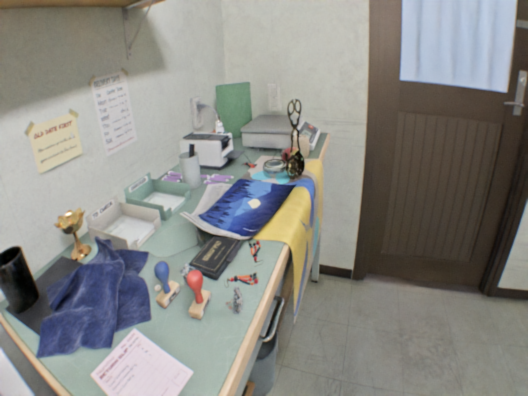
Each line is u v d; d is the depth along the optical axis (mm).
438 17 1027
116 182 816
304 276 775
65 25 569
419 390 960
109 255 531
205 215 727
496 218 1192
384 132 1310
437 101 1149
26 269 435
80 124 663
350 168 1395
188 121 1180
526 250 1116
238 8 1311
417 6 1050
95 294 453
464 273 1370
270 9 1256
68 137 629
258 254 587
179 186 839
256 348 542
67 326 397
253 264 560
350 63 1211
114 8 715
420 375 1017
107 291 454
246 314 449
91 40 657
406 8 1074
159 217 699
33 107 521
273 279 518
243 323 432
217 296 488
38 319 416
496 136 1079
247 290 497
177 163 1131
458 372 975
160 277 450
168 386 335
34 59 505
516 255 1150
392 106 1250
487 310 1211
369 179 1361
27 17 467
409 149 1298
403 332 1232
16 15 441
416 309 1338
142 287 492
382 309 1384
